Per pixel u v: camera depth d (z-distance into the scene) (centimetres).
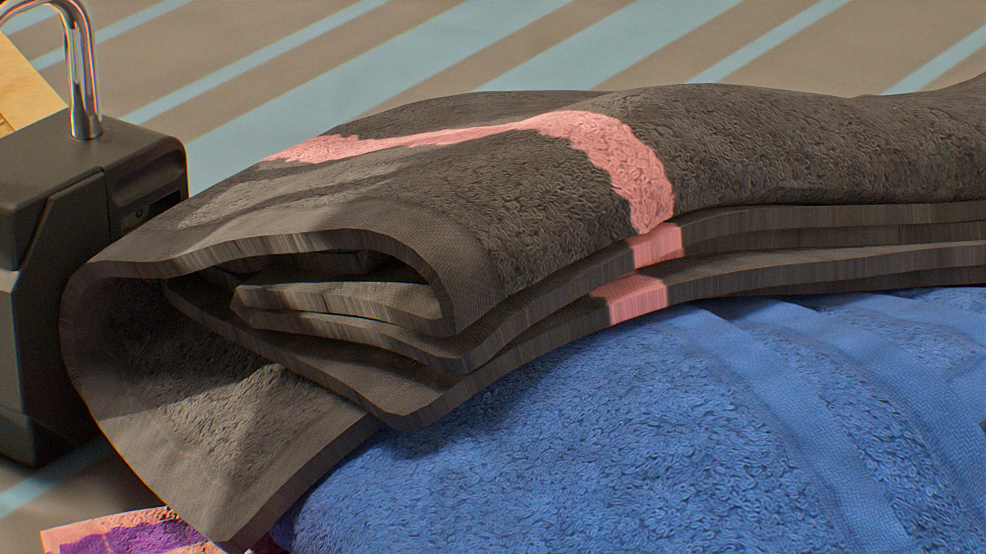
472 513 49.6
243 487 53.3
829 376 51.1
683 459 48.8
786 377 50.2
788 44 81.0
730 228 55.2
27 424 59.6
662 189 54.1
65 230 58.8
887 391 50.7
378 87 78.5
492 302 51.4
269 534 53.4
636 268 54.6
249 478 53.4
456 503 50.0
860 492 48.4
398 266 53.5
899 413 50.4
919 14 83.0
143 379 58.5
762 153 56.1
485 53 80.7
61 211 58.6
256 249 54.4
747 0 84.1
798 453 48.7
